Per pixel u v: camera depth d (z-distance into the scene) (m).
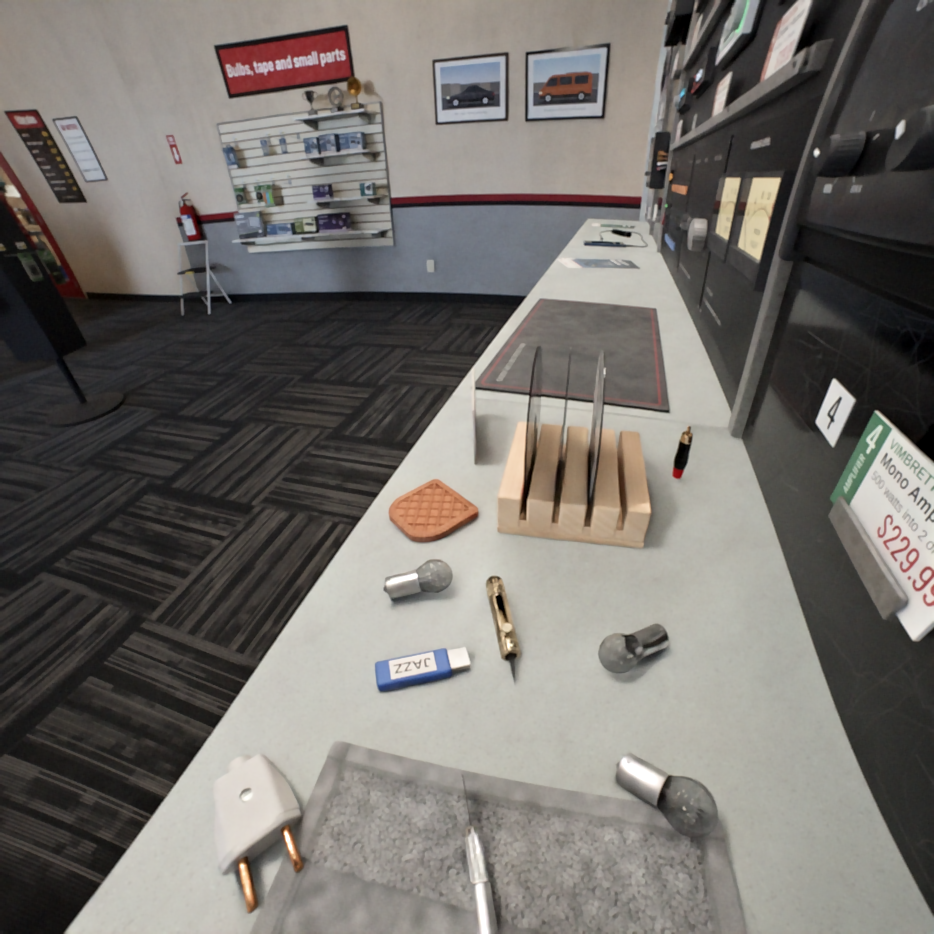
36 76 4.249
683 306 0.890
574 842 0.179
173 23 3.506
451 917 0.160
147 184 4.440
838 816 0.185
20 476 2.065
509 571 0.321
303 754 0.216
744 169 0.506
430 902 0.164
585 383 0.566
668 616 0.282
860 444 0.213
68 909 0.798
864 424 0.234
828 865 0.172
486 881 0.164
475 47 3.057
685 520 0.357
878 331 0.229
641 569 0.317
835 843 0.178
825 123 0.210
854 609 0.221
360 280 4.433
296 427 2.360
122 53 3.751
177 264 4.923
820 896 0.166
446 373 2.869
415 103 3.376
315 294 4.652
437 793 0.198
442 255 4.076
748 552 0.324
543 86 3.080
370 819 0.189
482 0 2.897
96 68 3.921
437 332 3.563
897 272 0.150
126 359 3.525
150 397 2.812
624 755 0.212
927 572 0.160
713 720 0.223
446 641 0.274
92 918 0.168
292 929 0.159
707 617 0.279
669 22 1.341
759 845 0.178
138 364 3.393
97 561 1.556
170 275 5.072
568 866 0.172
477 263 4.035
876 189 0.160
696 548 0.331
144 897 0.171
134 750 1.011
